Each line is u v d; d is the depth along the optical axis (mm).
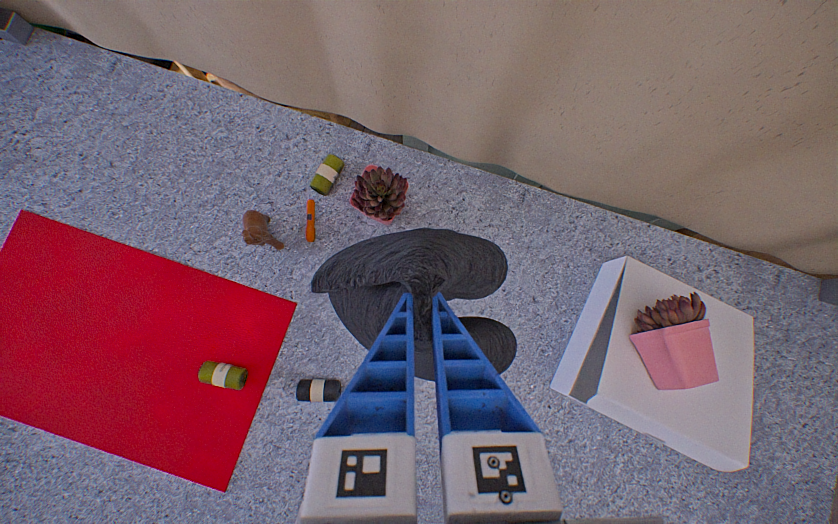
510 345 380
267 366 629
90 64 685
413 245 209
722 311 588
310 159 679
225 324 635
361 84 565
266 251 656
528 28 372
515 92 472
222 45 571
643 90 408
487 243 274
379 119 642
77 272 636
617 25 350
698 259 684
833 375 667
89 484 601
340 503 109
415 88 542
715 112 402
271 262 654
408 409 132
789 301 681
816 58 316
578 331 639
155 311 633
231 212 662
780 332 673
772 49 318
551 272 671
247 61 586
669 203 632
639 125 455
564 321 661
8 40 680
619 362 521
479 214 678
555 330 658
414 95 560
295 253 657
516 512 109
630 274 585
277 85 631
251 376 626
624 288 571
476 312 657
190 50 636
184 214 658
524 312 660
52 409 609
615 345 529
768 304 679
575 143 539
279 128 684
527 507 109
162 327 631
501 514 110
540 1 341
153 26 602
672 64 367
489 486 113
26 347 619
